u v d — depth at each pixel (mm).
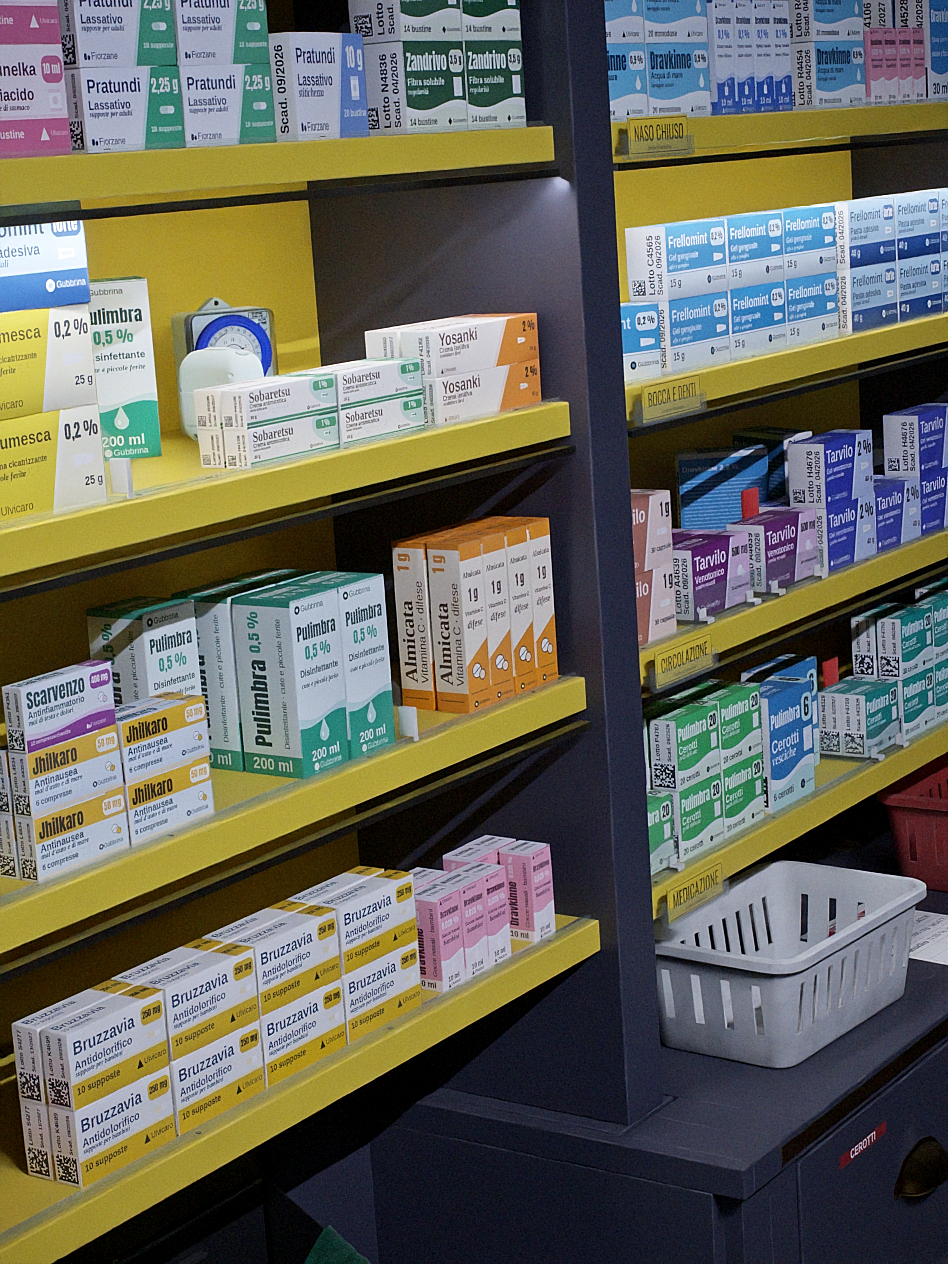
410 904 2051
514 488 2226
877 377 3247
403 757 2000
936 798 2883
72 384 1689
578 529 2195
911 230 2770
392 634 2340
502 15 2086
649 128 2224
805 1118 2286
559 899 2289
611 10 2227
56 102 1661
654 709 2452
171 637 1917
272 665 1920
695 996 2551
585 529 2191
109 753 1742
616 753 2236
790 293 2541
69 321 1683
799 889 2665
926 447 2839
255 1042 1895
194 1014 1834
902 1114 2484
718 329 2422
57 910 1681
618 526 2216
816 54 2558
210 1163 1830
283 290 2273
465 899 2118
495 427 2081
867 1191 2426
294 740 1922
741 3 2422
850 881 2626
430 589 2104
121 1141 1776
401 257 2247
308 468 1877
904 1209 2502
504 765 2097
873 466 2932
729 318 2441
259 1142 1876
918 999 2573
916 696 2856
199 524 1778
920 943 2744
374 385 1969
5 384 1637
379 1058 1997
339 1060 1959
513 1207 2344
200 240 2175
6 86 1623
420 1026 2042
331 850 2383
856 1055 2431
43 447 1669
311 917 1950
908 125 2706
